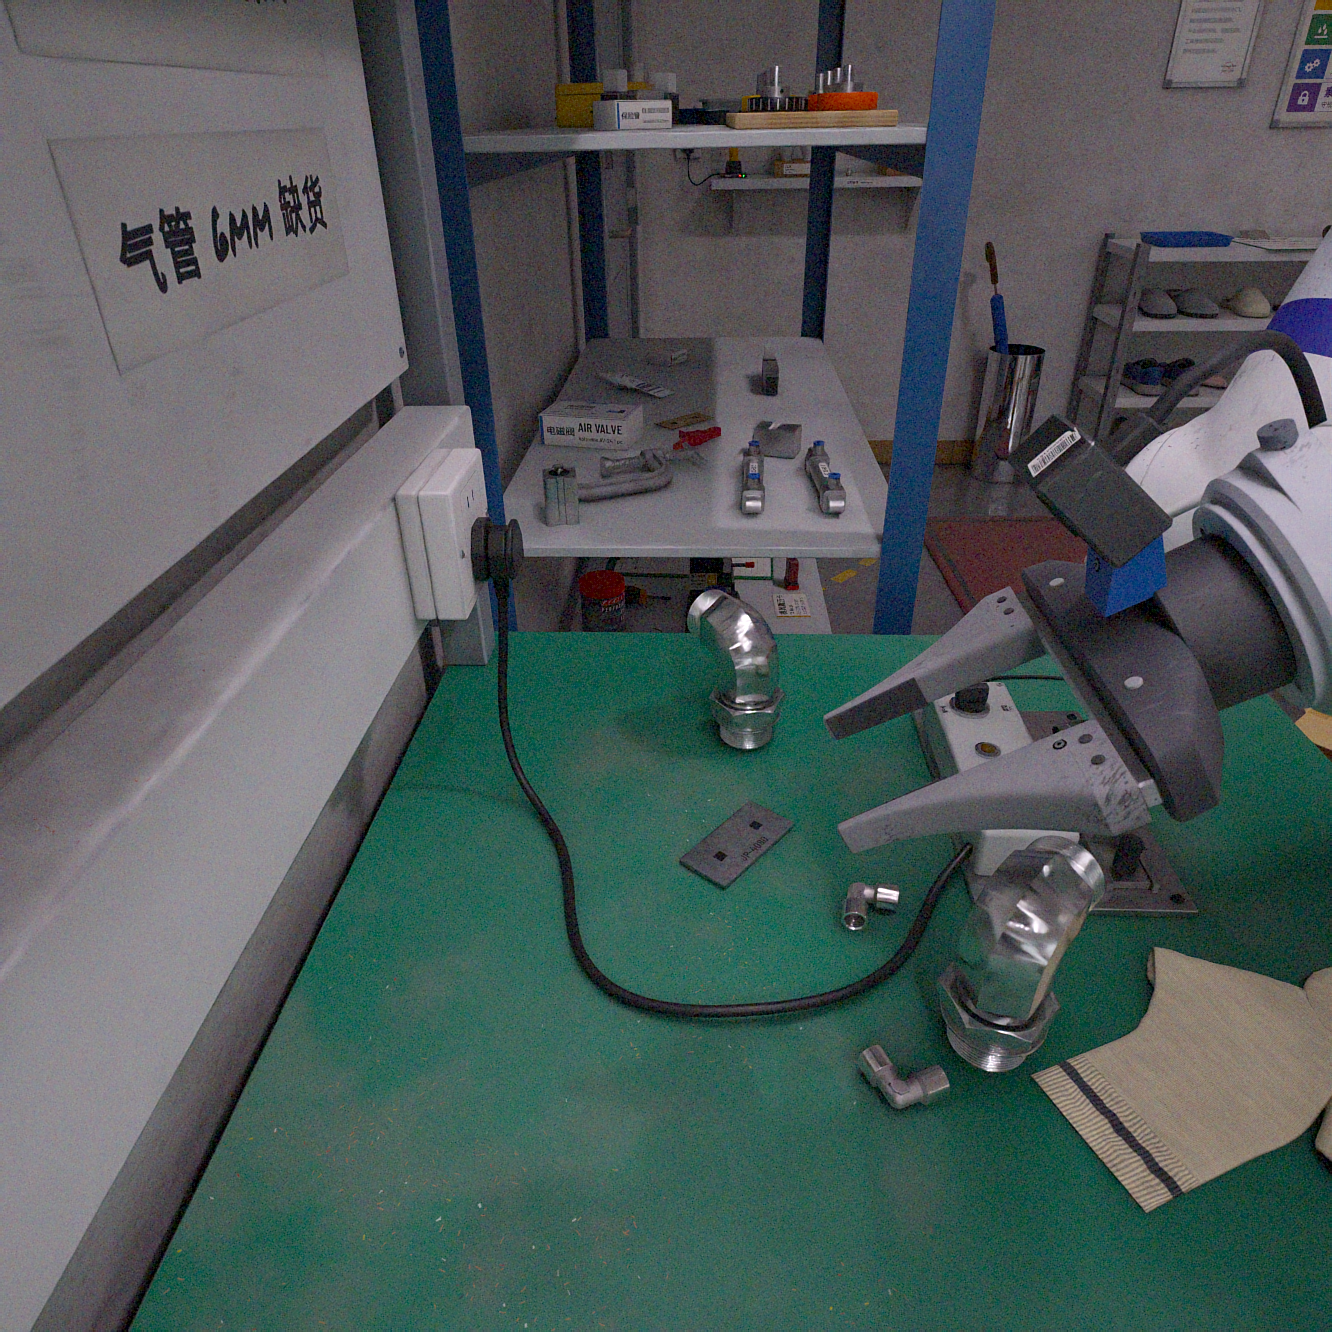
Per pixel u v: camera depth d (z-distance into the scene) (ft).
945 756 2.178
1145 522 0.978
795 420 4.203
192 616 1.371
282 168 1.593
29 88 1.002
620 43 8.620
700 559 5.017
